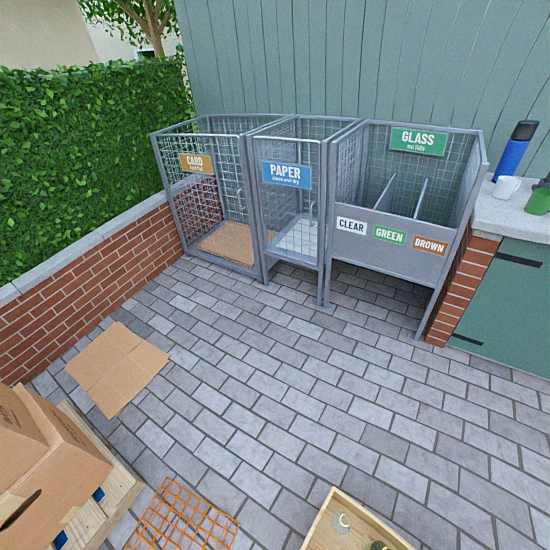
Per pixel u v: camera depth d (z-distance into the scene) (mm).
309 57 1420
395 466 1008
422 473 976
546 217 899
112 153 1681
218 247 2189
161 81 1784
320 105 1554
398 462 1018
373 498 933
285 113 1703
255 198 1516
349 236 1333
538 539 823
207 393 1358
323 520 875
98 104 1491
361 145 1437
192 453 1129
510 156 1055
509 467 957
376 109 1400
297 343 1551
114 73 1516
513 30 974
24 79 1197
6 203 1253
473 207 1011
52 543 835
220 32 1582
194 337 1647
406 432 1105
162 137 1966
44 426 808
